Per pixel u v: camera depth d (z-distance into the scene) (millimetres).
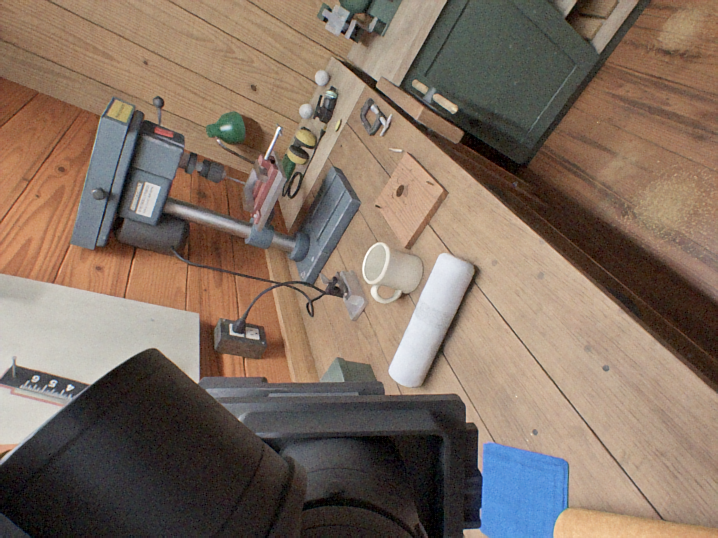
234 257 1293
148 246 1019
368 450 145
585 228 1489
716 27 1286
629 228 1359
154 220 983
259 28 1556
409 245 839
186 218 1037
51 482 63
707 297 1135
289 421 157
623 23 1514
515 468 531
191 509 71
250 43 1577
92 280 919
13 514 60
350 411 166
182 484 72
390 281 769
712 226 1167
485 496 555
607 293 514
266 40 1586
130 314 857
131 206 946
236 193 1658
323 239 1124
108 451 69
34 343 699
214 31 1519
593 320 502
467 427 197
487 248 674
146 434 73
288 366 1025
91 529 63
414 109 970
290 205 1632
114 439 70
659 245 1270
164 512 68
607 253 1399
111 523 64
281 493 84
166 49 1508
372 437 157
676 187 1270
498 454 556
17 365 647
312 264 1143
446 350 693
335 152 1292
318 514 108
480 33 1343
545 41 1425
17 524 60
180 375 92
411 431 149
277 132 989
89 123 1477
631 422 440
